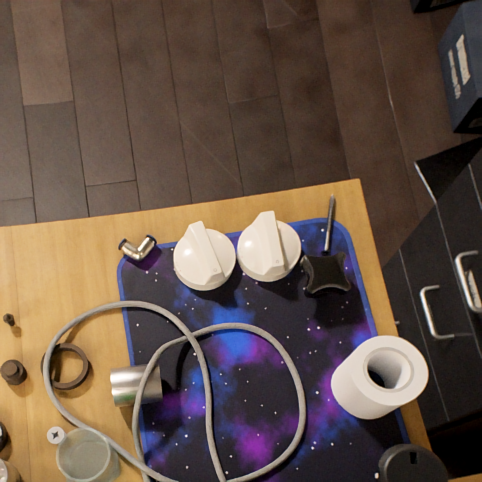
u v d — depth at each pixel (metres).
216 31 1.682
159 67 1.653
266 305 0.522
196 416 0.494
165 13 1.698
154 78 1.644
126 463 0.486
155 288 0.528
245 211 0.552
